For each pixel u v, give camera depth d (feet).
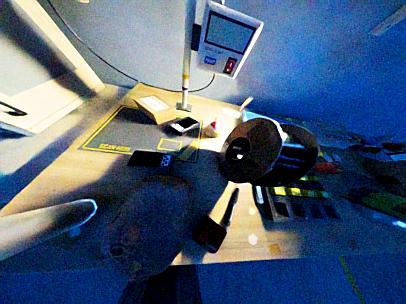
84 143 0.776
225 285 2.159
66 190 0.607
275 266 2.519
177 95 1.432
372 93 1.325
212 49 0.647
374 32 0.799
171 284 0.971
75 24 0.933
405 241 0.934
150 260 0.346
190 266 1.161
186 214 0.464
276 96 1.490
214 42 0.612
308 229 0.798
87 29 0.959
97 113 1.145
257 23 0.530
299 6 0.742
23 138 0.843
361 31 0.831
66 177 0.642
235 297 2.098
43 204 0.554
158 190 0.459
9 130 0.726
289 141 0.422
